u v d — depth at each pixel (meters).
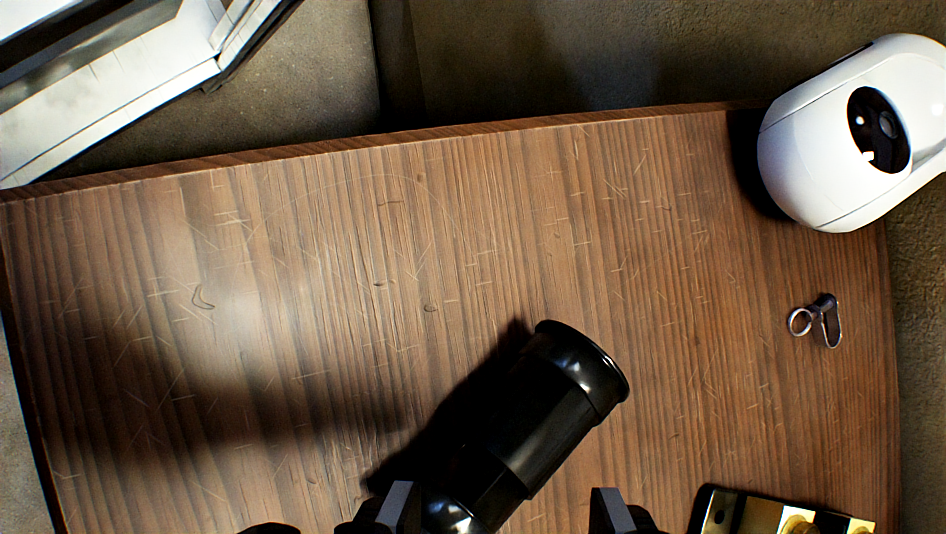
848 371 0.421
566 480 0.324
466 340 0.302
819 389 0.407
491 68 0.815
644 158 0.346
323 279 0.275
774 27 0.497
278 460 0.265
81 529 0.230
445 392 0.297
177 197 0.250
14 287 0.223
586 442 0.329
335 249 0.277
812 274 0.404
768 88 0.512
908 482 0.460
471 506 0.259
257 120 0.979
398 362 0.288
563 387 0.277
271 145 0.989
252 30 0.685
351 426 0.279
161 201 0.247
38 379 0.226
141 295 0.243
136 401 0.242
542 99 0.746
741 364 0.376
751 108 0.382
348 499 0.278
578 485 0.327
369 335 0.283
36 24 0.292
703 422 0.363
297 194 0.270
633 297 0.342
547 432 0.271
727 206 0.372
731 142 0.374
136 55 0.766
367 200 0.283
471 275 0.303
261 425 0.263
